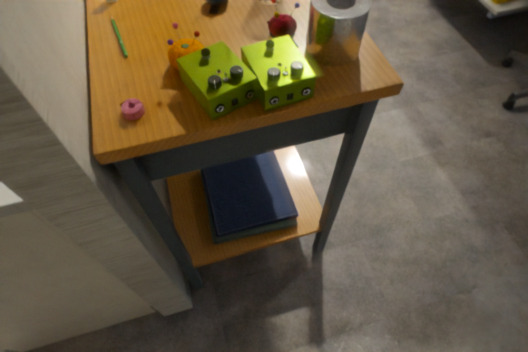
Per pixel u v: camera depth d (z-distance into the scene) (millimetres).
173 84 646
